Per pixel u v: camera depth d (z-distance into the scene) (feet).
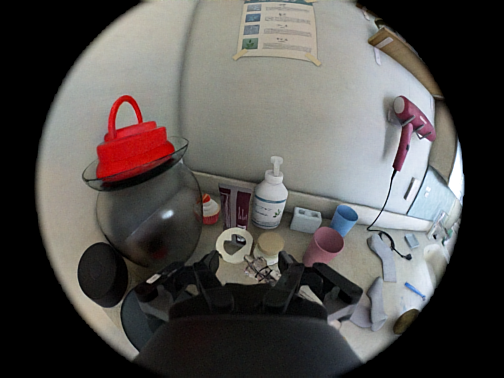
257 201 1.052
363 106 0.730
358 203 1.152
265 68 0.837
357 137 0.884
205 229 1.103
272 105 0.993
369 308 0.358
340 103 0.805
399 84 0.398
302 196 1.250
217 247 0.487
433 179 0.510
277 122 1.054
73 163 0.290
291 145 1.116
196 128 1.272
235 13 0.503
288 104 0.953
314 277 0.282
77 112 0.206
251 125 1.126
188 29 0.638
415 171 0.695
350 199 1.165
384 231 1.025
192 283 0.288
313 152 1.085
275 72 0.837
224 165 1.393
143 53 0.450
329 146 1.014
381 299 0.373
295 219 1.095
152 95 0.800
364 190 1.068
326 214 1.264
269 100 0.978
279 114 1.016
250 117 1.093
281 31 0.580
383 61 0.360
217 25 0.621
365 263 0.752
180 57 0.839
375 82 0.552
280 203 1.016
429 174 0.543
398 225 0.995
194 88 1.058
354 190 1.109
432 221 0.635
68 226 0.234
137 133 0.378
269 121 1.068
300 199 1.271
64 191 0.226
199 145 1.359
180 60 0.865
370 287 0.518
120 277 0.295
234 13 0.504
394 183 0.891
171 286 0.220
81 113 0.244
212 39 0.734
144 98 0.735
